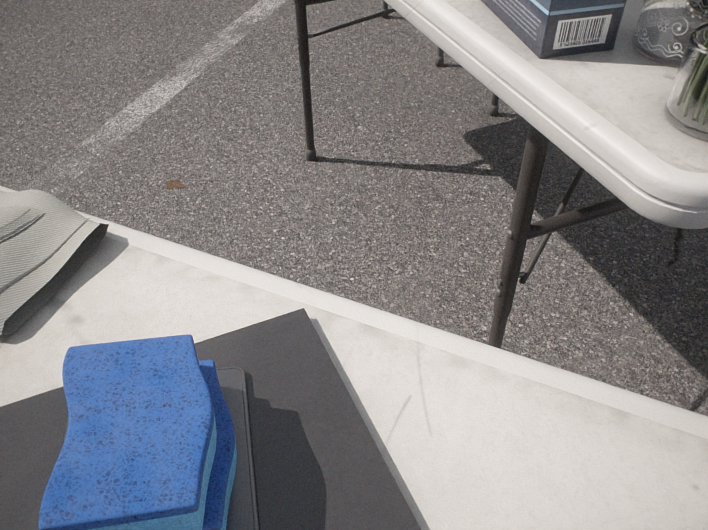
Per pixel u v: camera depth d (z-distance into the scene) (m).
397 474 0.359
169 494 0.277
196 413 0.308
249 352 0.412
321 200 1.753
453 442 0.373
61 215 0.501
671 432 0.376
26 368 0.417
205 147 1.952
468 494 0.350
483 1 0.843
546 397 0.395
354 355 0.421
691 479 0.355
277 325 0.428
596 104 0.651
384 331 0.436
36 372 0.415
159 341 0.338
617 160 0.599
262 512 0.335
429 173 1.837
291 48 2.441
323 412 0.378
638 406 0.390
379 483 0.345
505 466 0.362
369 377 0.408
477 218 1.687
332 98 2.159
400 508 0.335
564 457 0.366
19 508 0.338
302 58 1.672
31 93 2.214
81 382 0.316
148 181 1.828
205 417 0.306
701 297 1.469
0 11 2.742
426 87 2.205
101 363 0.325
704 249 1.587
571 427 0.380
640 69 0.705
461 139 1.964
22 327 0.443
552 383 0.403
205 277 0.476
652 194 0.575
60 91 2.221
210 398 0.315
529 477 0.357
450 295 1.485
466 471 0.360
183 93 2.198
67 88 2.236
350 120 2.054
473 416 0.386
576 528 0.336
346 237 1.639
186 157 1.914
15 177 1.852
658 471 0.358
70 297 0.463
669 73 0.697
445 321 1.427
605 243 1.609
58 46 2.483
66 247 0.481
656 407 0.389
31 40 2.526
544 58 0.727
